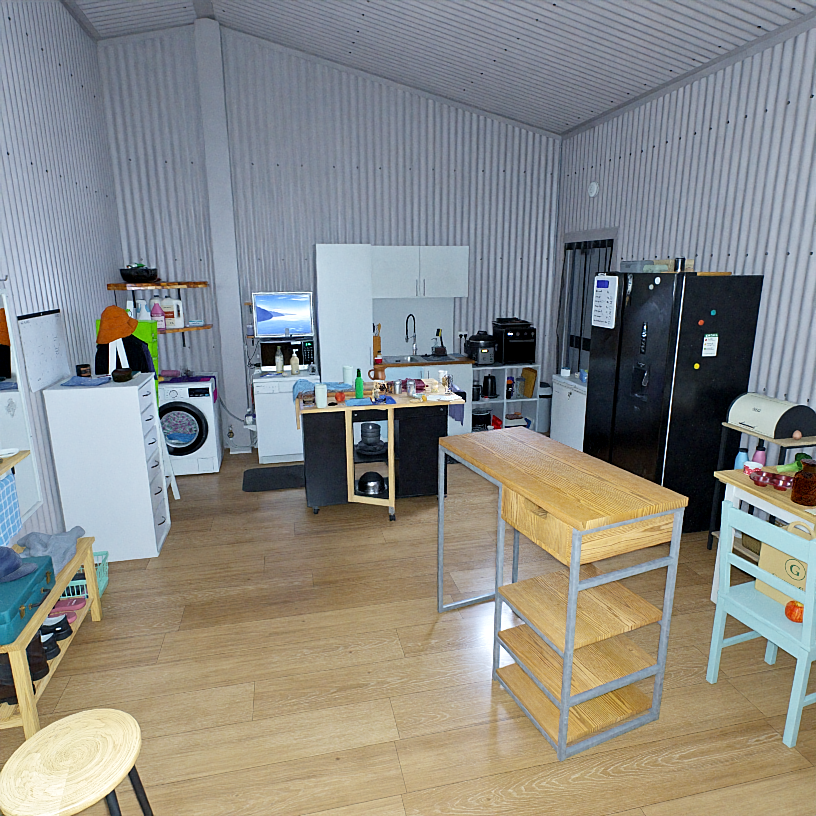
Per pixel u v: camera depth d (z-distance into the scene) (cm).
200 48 472.9
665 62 386.8
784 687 243.8
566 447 259.8
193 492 461.8
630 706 225.6
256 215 530.9
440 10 386.8
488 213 578.5
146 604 307.7
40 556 240.8
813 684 245.4
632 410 377.4
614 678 214.6
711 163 384.3
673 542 208.5
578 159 550.5
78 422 329.7
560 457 246.3
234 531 392.5
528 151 574.3
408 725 225.0
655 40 364.0
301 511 424.1
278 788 198.1
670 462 359.0
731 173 366.5
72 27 417.7
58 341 353.2
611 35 370.8
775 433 309.2
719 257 380.2
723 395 356.0
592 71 426.5
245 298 545.8
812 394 318.8
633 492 207.7
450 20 397.0
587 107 494.0
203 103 482.7
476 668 256.7
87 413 329.6
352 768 205.8
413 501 440.8
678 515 205.2
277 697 240.2
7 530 247.9
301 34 473.3
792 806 190.2
